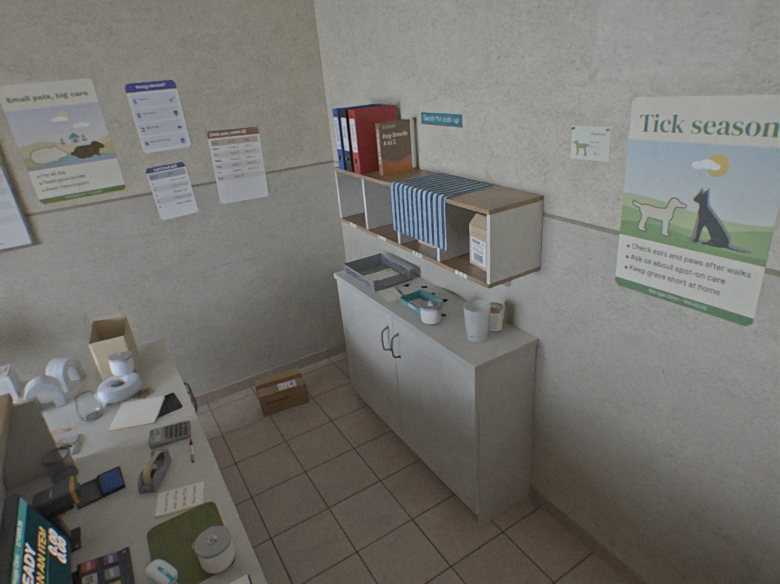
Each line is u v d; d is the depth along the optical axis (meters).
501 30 1.785
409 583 2.084
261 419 3.152
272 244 3.251
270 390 3.176
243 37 2.777
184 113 2.741
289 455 2.836
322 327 3.659
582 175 1.665
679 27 1.285
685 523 1.705
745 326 1.352
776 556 1.462
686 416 1.585
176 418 1.989
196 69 2.704
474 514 2.373
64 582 1.218
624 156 1.517
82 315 2.789
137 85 2.584
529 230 1.847
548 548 2.181
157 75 2.618
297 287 3.447
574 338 1.902
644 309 1.606
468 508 2.408
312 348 3.671
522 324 2.137
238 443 2.962
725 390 1.452
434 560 2.171
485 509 2.282
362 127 2.369
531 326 2.092
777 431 1.359
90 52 2.440
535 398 2.202
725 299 1.378
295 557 2.237
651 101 1.399
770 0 1.111
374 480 2.616
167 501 1.587
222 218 3.028
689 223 1.404
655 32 1.339
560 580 2.045
